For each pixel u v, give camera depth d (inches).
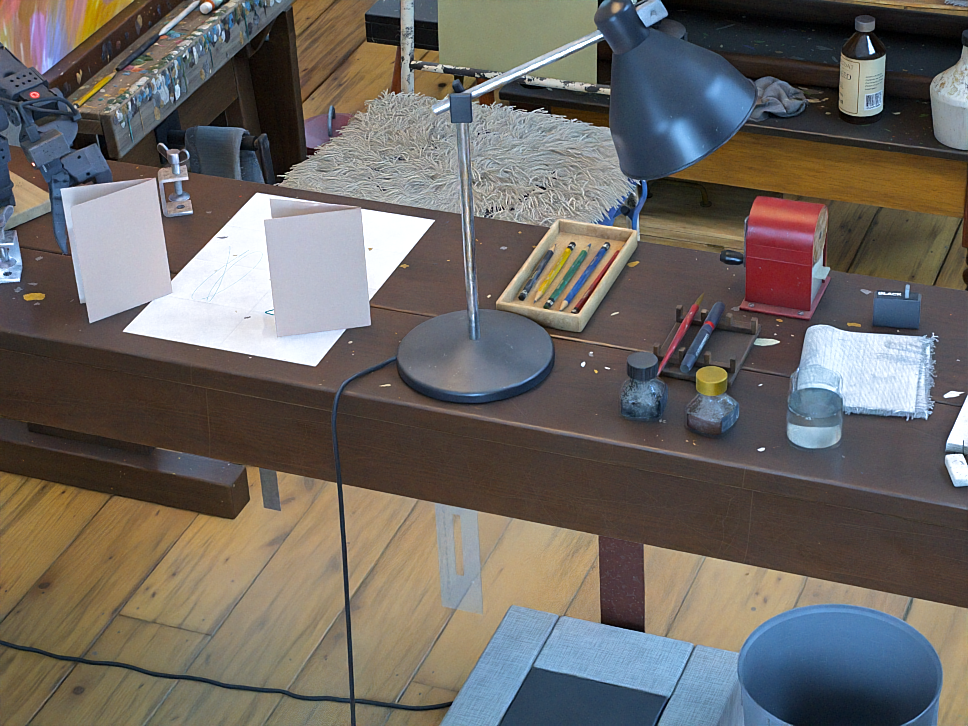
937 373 93.00
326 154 134.46
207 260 103.61
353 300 97.33
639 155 87.43
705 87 86.34
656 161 87.08
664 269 101.07
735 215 155.43
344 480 97.55
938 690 103.02
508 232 104.54
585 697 110.32
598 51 154.83
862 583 90.02
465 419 92.16
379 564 130.14
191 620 126.61
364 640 124.47
